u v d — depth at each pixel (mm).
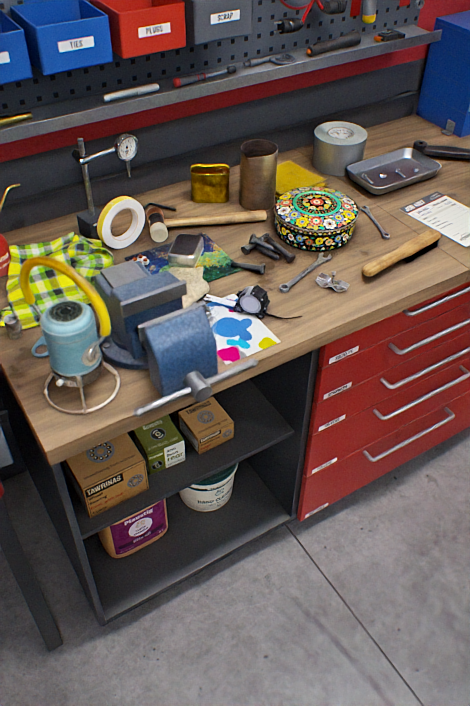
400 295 1401
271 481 1940
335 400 1588
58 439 1108
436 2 1880
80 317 1064
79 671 1694
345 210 1513
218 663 1711
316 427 1619
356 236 1564
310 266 1465
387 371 1641
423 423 1959
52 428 1126
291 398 1619
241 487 1985
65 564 1911
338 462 1807
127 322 1134
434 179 1768
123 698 1647
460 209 1655
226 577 1886
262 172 1565
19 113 1348
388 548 1958
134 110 1422
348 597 1846
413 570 1907
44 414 1148
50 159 1542
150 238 1550
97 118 1387
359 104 1959
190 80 1497
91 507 1458
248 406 1731
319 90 1846
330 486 1875
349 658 1724
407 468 2172
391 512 2048
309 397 1554
